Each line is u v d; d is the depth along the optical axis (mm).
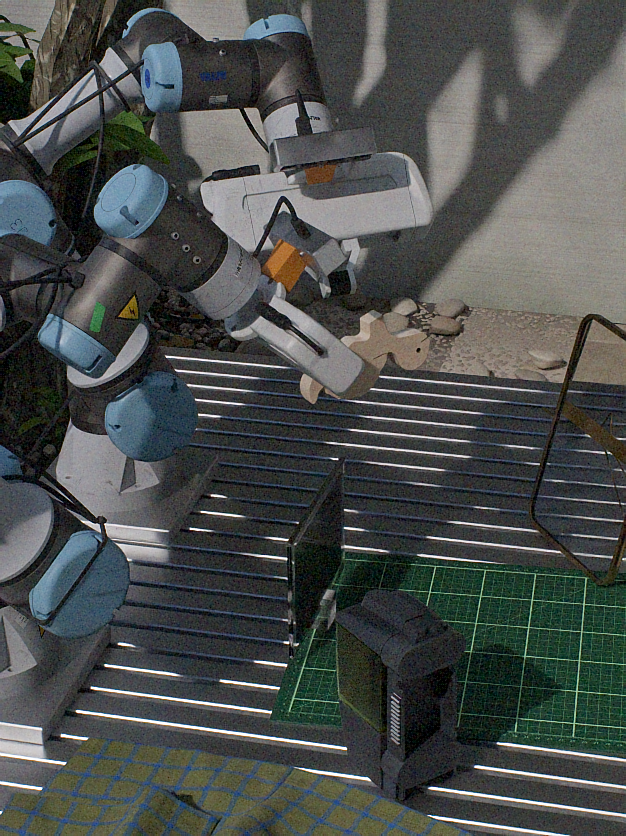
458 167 4211
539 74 4073
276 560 1932
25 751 1637
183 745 1642
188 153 4367
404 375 2322
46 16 4313
